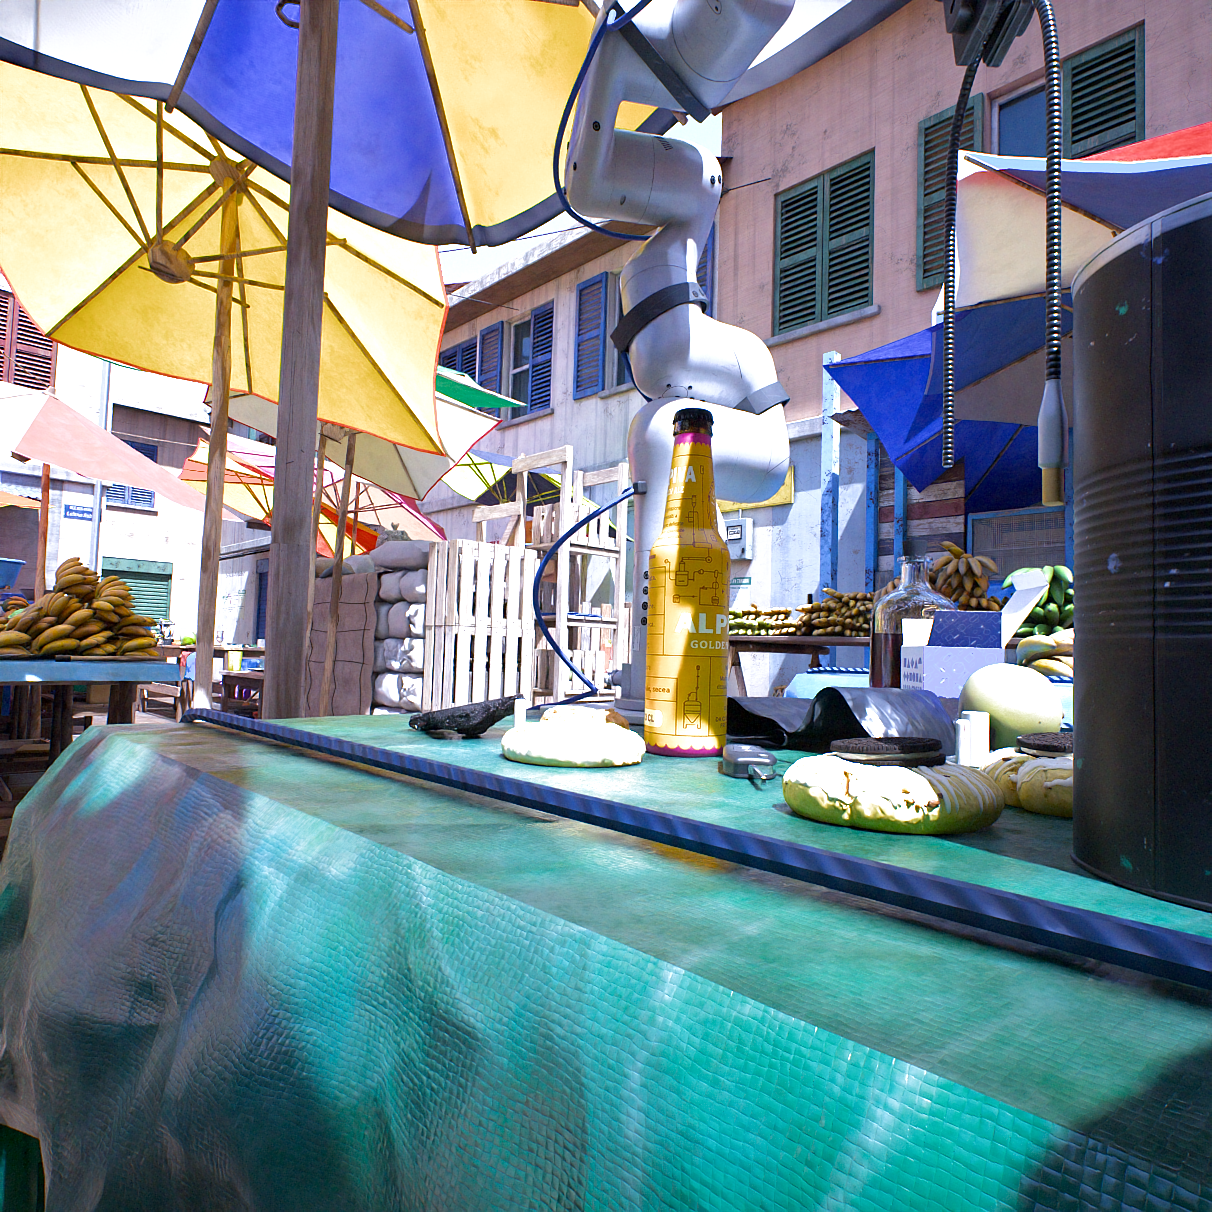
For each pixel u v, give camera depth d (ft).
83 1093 0.955
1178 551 0.724
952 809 0.950
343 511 14.855
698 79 2.336
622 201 2.641
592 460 25.911
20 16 4.281
